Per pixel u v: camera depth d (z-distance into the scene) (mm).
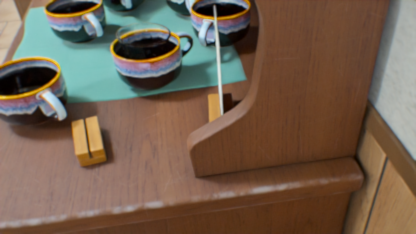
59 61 755
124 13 904
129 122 606
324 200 561
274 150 500
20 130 605
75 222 481
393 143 435
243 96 641
